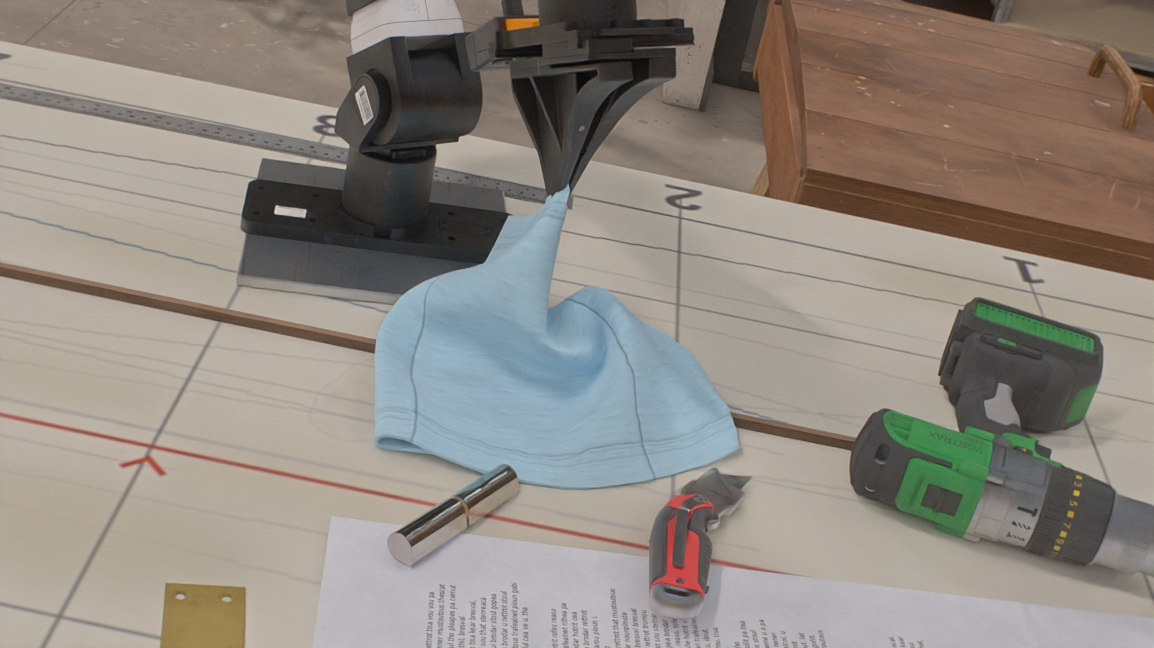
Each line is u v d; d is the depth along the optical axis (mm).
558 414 966
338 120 1078
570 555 859
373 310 1051
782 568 889
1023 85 1847
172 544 806
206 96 1303
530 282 944
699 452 969
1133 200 1646
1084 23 4296
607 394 951
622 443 939
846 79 1749
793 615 850
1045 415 1053
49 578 765
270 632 763
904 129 1673
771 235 1277
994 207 1583
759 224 1292
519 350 982
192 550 805
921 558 923
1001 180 1627
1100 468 1055
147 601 765
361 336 1005
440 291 984
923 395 1095
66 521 804
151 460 863
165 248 1069
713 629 827
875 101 1716
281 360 976
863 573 900
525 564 845
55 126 1201
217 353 969
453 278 982
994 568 929
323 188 1153
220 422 907
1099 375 1058
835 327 1159
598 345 993
